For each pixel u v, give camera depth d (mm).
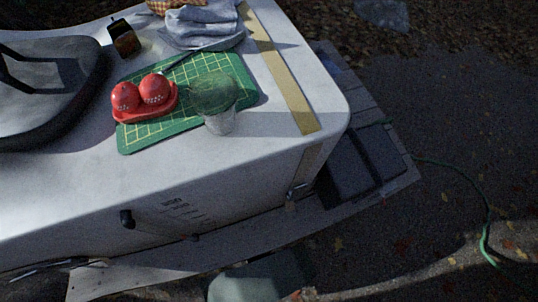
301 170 500
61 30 544
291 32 521
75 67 378
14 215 284
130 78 431
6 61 375
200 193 397
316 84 441
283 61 468
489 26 2831
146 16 563
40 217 284
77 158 340
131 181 330
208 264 735
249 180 434
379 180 650
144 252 730
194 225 621
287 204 817
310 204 858
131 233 477
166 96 368
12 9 1030
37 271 420
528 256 1193
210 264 736
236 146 369
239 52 477
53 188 308
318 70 461
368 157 684
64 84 353
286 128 390
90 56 397
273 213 837
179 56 463
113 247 555
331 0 2559
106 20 569
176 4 513
